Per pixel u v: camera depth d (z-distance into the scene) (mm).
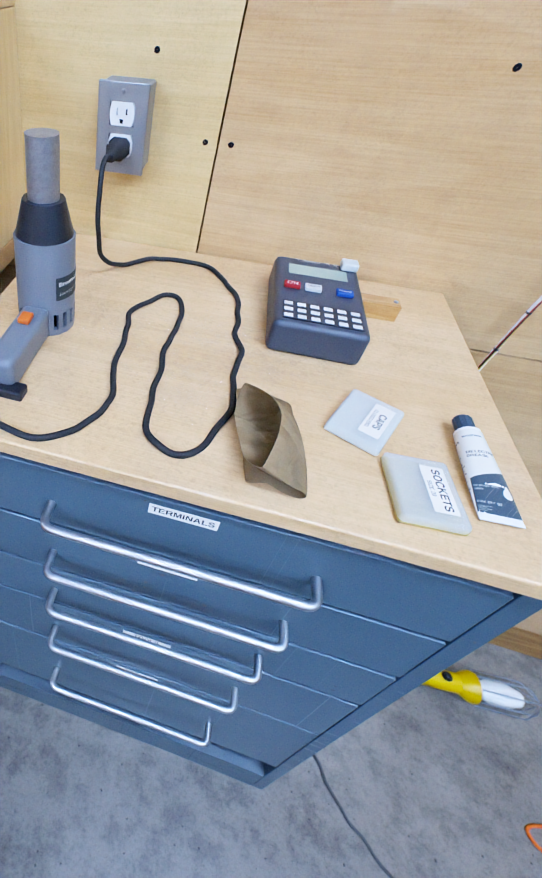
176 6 600
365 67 585
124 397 526
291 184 688
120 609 653
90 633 738
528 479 458
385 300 647
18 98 715
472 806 984
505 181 616
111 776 991
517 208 630
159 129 693
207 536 486
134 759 1012
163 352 576
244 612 559
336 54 585
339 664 569
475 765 1032
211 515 462
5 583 715
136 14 617
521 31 533
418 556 401
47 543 596
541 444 828
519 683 1150
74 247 553
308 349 577
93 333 612
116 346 593
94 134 724
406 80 582
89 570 608
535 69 547
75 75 682
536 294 686
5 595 744
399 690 568
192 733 892
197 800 968
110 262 710
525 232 643
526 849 943
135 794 971
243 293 695
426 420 512
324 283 633
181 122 679
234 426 498
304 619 530
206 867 902
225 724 810
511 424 820
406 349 605
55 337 603
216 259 771
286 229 728
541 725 1091
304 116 633
